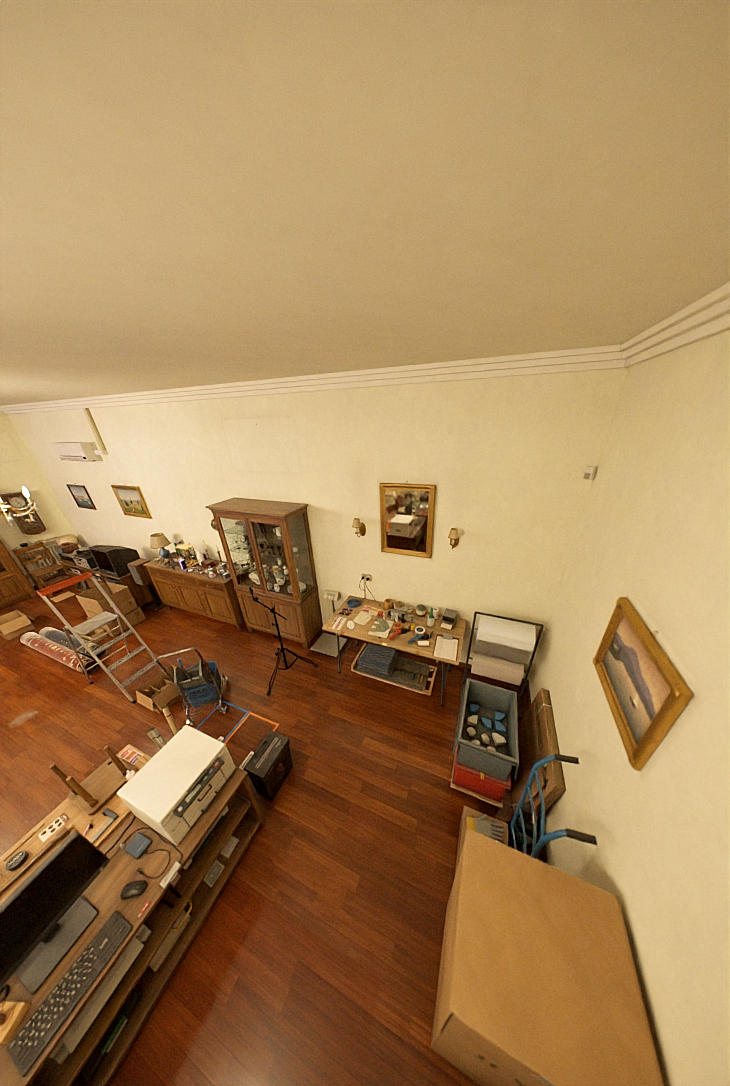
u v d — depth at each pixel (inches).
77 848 52.32
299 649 154.76
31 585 208.91
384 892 74.53
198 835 64.05
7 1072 41.02
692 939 32.45
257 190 20.28
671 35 12.60
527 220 24.35
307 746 108.53
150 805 59.98
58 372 83.21
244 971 64.42
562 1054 33.41
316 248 27.34
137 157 17.49
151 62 12.94
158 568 169.47
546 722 86.63
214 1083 53.57
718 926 29.85
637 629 49.50
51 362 70.46
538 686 111.47
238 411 125.31
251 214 22.60
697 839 33.80
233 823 75.95
